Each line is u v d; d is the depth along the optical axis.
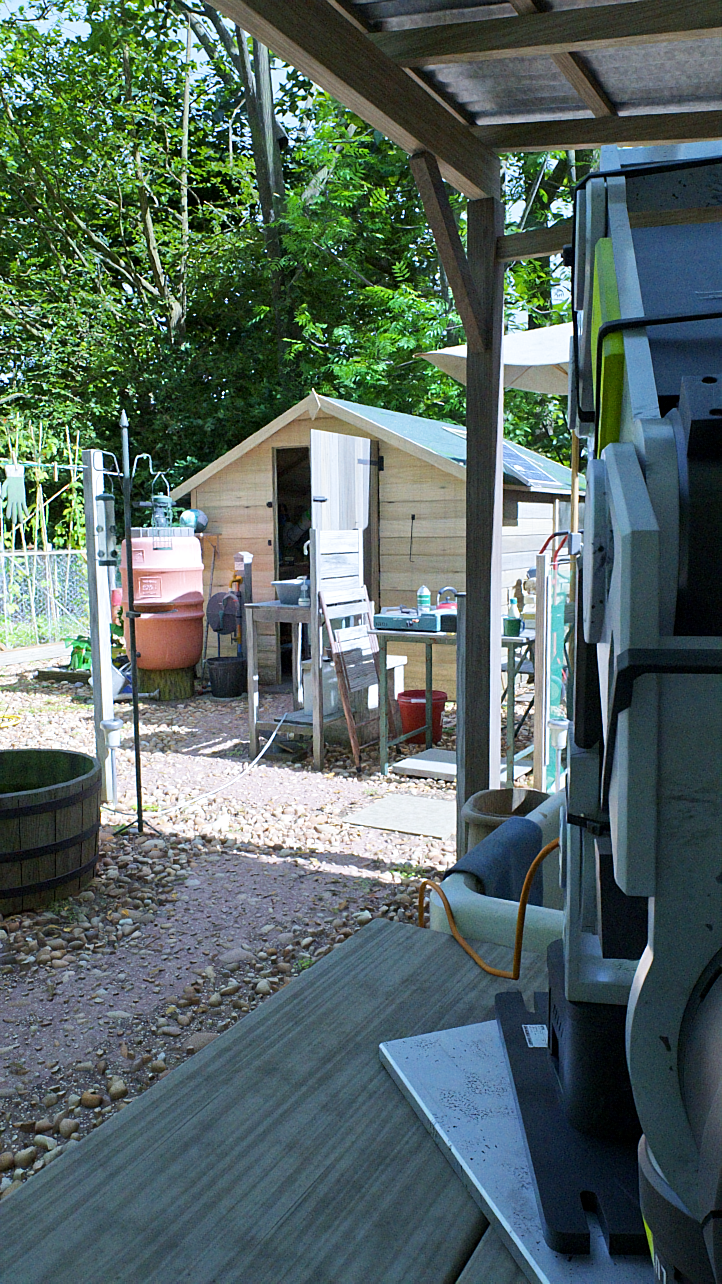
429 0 2.223
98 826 3.193
